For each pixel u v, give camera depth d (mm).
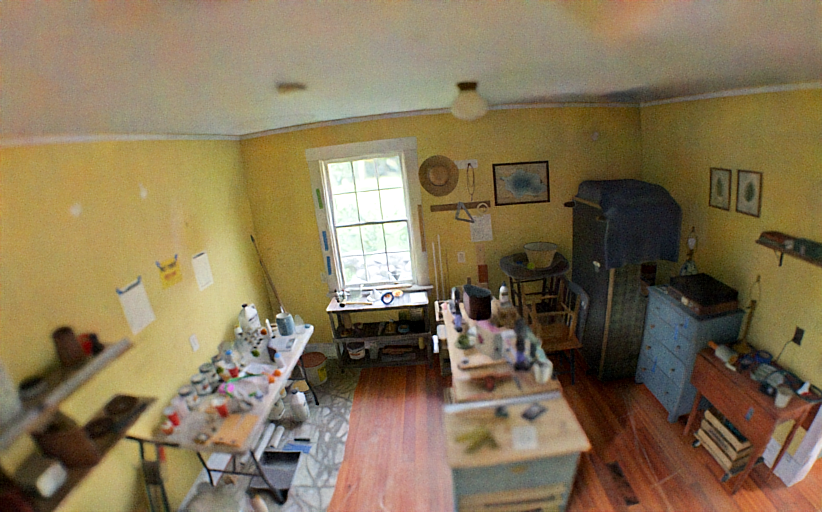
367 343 3849
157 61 853
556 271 3082
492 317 2791
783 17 594
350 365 3552
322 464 2398
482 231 3500
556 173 3320
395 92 2127
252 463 2387
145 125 1761
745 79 1496
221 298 2821
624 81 1937
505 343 2393
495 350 2188
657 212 2466
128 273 1803
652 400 2544
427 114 3222
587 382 2966
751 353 1765
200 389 2130
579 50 1257
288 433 2749
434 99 2595
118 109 1253
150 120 1661
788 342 1581
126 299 1760
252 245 3499
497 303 3027
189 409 1996
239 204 3287
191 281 2432
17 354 1024
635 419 2391
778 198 1640
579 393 2843
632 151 3218
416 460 2388
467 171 3282
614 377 2892
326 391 3314
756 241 1714
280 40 926
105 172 1651
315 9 746
